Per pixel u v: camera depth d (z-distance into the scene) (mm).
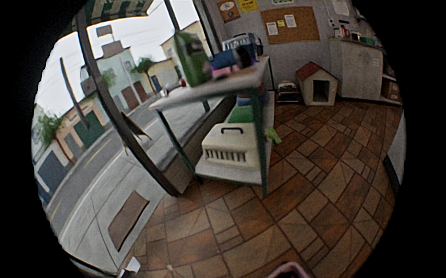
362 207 324
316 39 1091
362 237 204
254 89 350
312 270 263
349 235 276
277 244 465
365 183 402
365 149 555
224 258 490
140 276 402
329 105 1174
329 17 718
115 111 520
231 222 661
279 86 1549
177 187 908
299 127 1109
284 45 1425
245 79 332
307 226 466
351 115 900
